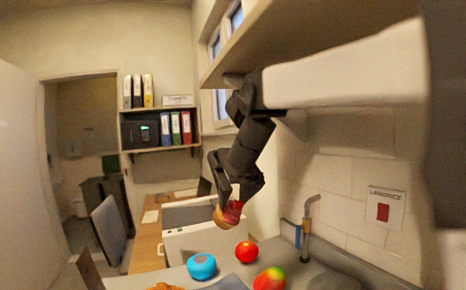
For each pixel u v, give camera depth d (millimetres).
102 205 986
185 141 1608
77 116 2633
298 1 150
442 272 157
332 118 394
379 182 291
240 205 357
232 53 280
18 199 875
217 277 410
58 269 1107
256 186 350
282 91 198
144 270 599
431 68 56
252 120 281
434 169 60
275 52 284
